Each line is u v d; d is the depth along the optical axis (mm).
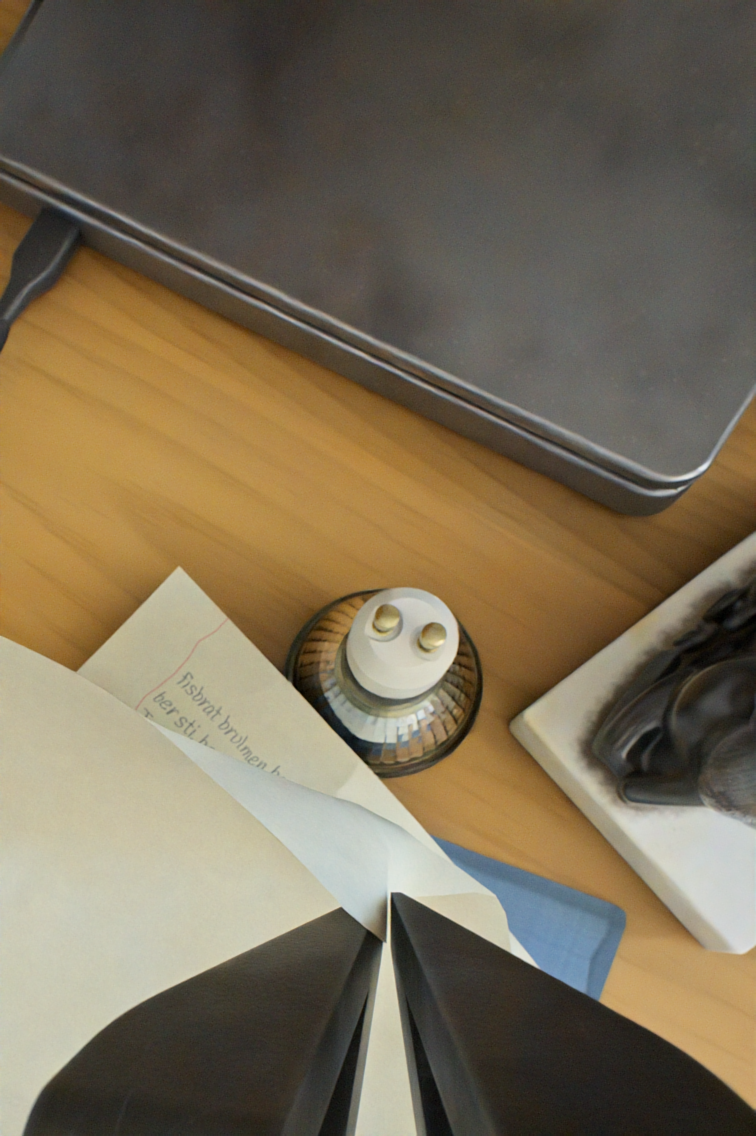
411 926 121
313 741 235
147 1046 84
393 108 244
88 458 266
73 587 261
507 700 244
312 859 122
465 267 236
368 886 130
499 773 241
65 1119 73
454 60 243
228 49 251
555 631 244
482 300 235
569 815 238
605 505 247
